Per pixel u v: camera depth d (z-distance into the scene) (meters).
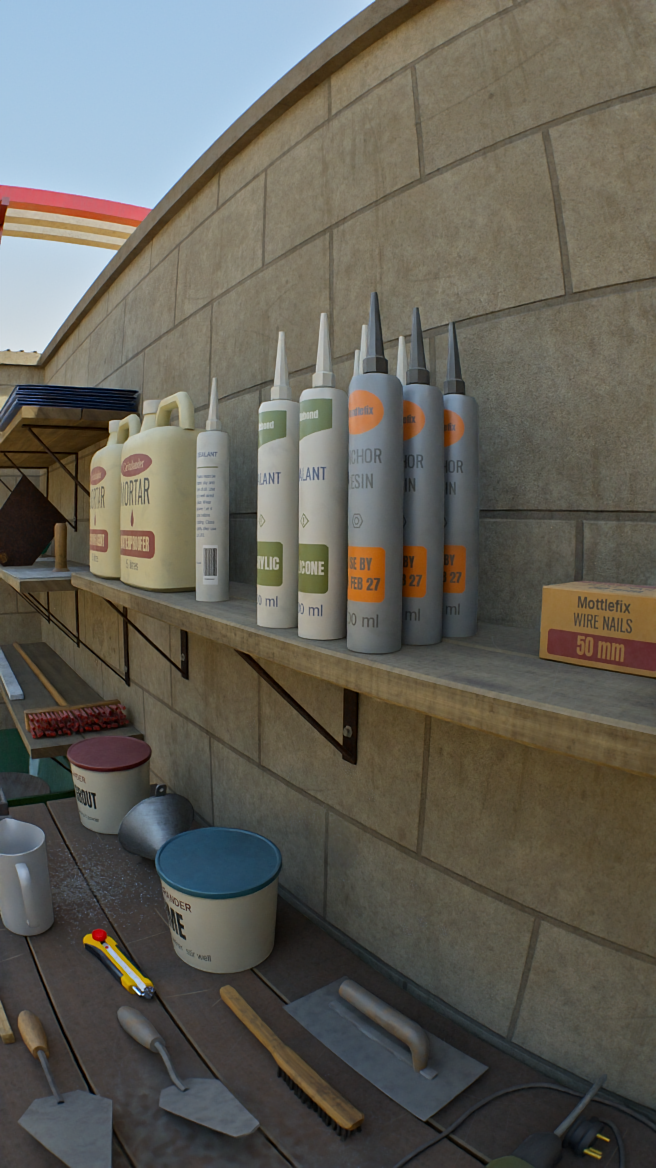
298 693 0.961
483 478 0.653
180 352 1.322
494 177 0.601
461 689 0.393
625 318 0.490
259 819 1.078
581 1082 0.481
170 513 0.911
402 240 0.737
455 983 0.670
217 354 1.170
